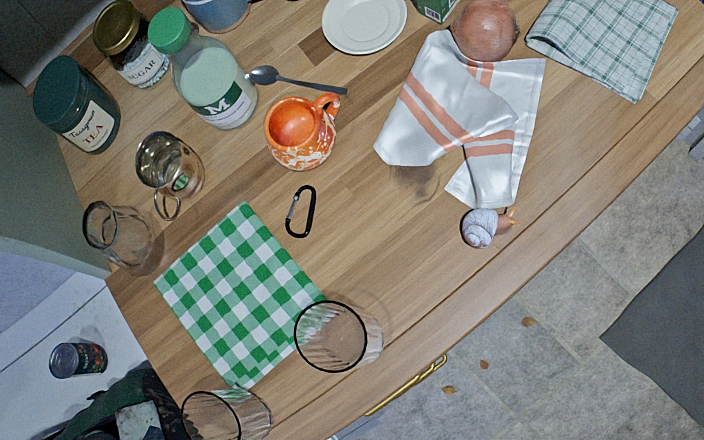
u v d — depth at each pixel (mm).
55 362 701
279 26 675
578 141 608
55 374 692
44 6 525
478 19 593
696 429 1159
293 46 662
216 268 528
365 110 624
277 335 498
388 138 598
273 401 466
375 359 496
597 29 658
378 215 568
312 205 567
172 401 622
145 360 807
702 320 1304
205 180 580
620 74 637
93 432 557
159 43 461
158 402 598
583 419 1195
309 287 523
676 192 1484
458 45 616
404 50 660
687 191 1484
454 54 647
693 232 1429
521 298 1354
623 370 1257
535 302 1349
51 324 814
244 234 548
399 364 495
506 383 1247
